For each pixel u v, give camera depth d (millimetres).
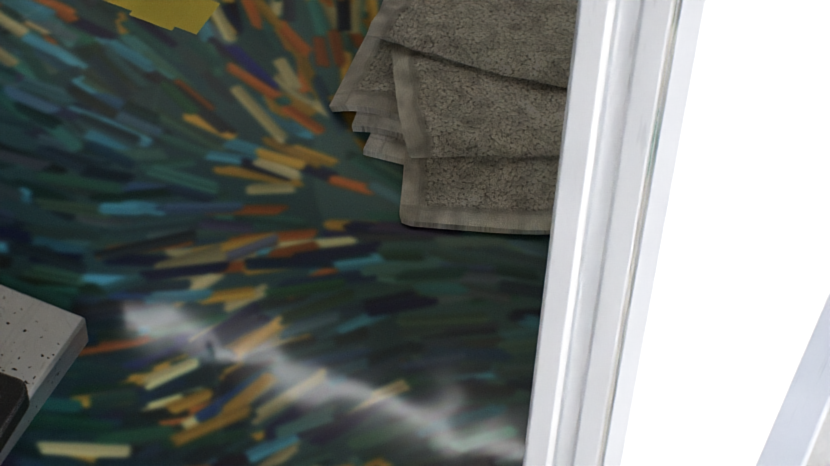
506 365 965
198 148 1047
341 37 1100
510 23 1063
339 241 1011
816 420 1682
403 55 1060
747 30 454
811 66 594
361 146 1050
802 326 909
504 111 1034
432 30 1057
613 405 498
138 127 1055
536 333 978
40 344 945
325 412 946
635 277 462
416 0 1073
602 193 454
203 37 1097
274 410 946
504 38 1054
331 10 1112
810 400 1694
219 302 985
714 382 644
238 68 1083
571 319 483
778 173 610
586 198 452
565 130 439
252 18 1107
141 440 934
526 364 966
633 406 495
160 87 1073
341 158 1045
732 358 671
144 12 1107
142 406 946
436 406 950
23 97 1066
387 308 985
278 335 973
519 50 1046
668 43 409
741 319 655
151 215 1018
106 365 960
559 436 524
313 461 929
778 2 485
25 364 937
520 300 990
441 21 1061
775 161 592
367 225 1017
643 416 514
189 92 1071
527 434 523
